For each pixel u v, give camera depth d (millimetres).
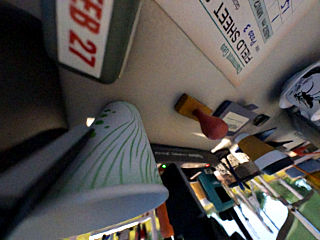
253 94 180
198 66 118
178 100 143
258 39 115
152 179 50
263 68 146
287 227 582
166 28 88
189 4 81
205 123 109
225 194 214
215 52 111
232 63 126
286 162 192
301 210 811
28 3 62
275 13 102
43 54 64
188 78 125
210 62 119
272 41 121
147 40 90
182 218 52
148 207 78
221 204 190
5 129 51
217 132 99
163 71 111
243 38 109
